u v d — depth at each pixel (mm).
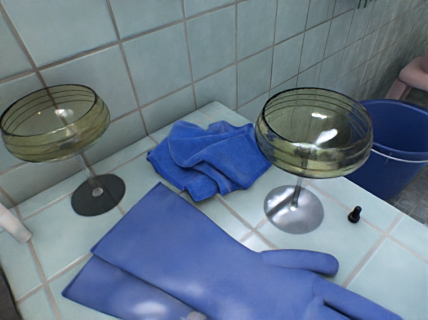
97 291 294
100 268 310
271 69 628
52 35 319
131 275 301
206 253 303
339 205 358
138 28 380
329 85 869
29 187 393
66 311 285
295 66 686
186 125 453
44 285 306
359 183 1039
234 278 283
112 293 289
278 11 546
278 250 302
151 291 288
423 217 995
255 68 589
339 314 257
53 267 320
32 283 308
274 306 262
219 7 450
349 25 760
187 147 399
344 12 709
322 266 286
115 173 422
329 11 662
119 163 438
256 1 495
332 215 348
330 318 253
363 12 774
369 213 346
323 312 255
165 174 408
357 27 796
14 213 379
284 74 672
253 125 448
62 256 329
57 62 336
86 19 333
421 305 271
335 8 672
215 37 476
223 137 410
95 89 384
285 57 640
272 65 623
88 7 328
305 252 298
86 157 430
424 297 275
